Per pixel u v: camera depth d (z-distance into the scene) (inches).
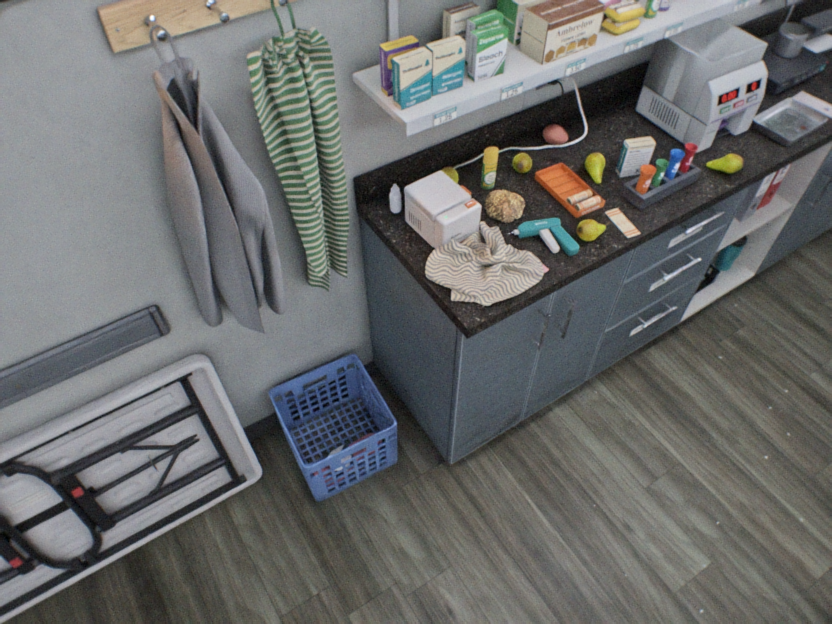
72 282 56.90
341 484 86.58
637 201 69.34
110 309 61.33
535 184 72.33
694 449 89.89
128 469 74.78
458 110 55.56
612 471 87.81
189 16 46.52
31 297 55.54
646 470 87.89
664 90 76.02
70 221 52.85
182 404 74.11
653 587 77.96
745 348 101.15
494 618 75.78
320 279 72.17
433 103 54.99
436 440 84.32
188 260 59.68
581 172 73.72
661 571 79.19
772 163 74.88
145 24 45.02
